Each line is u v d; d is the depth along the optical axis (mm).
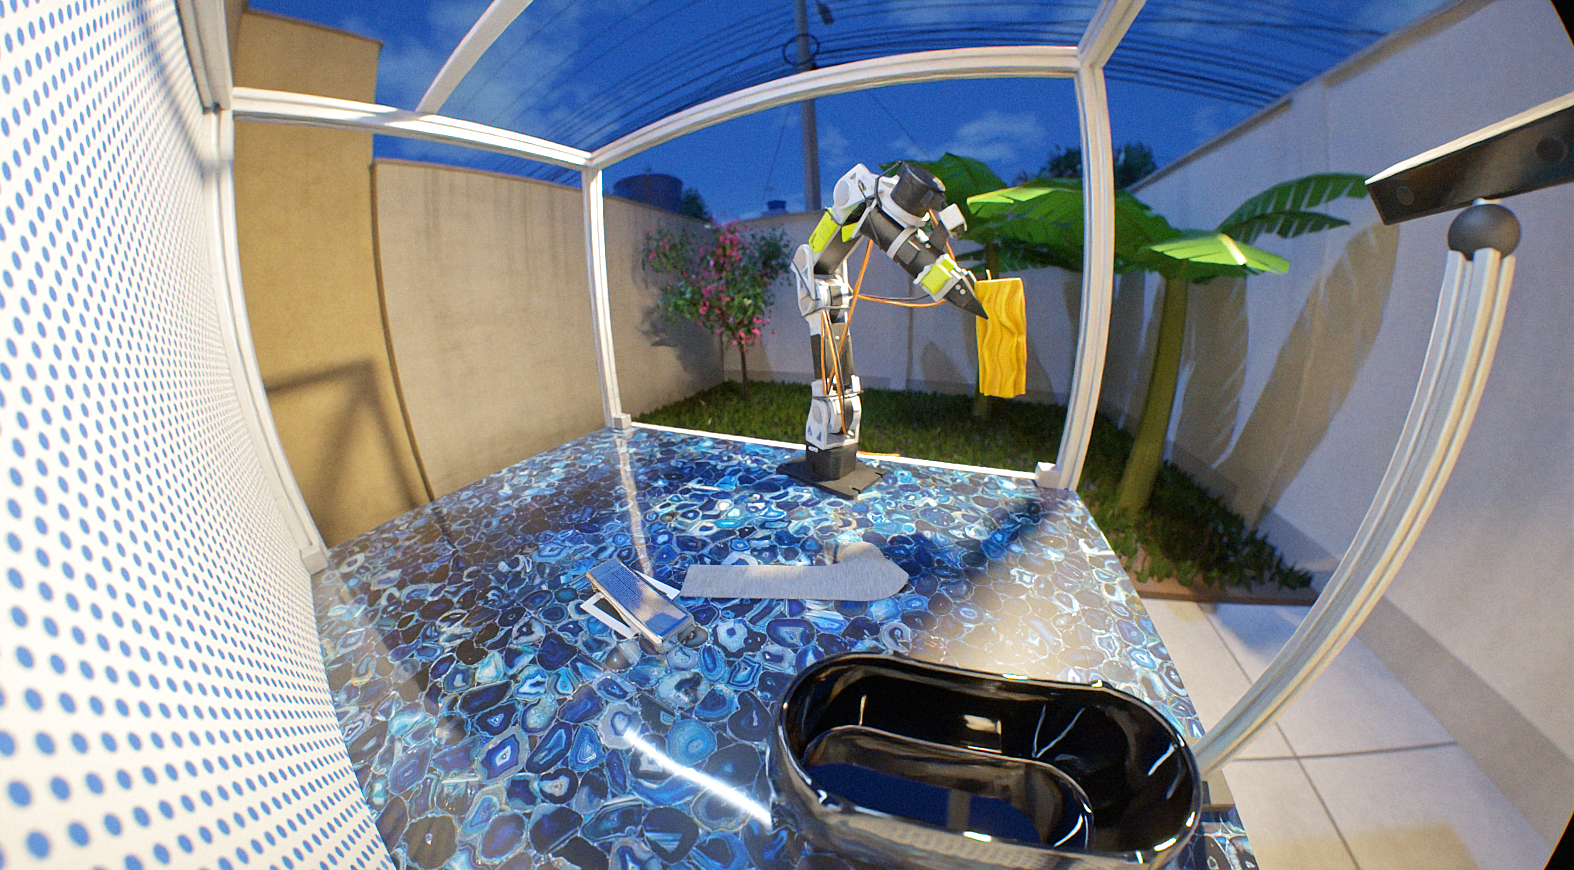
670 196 4289
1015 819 135
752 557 465
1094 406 489
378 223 1341
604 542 497
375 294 1507
